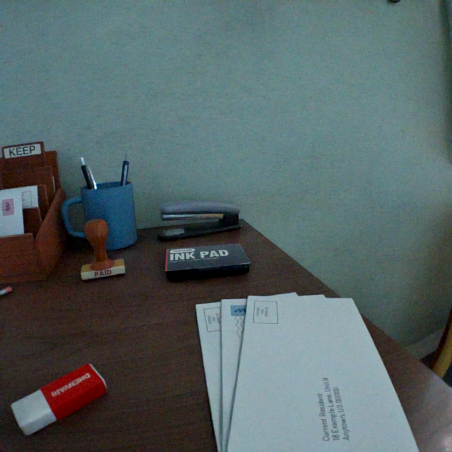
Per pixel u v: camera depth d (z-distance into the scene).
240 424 0.133
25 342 0.196
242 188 0.561
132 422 0.137
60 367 0.175
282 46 0.499
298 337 0.203
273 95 0.524
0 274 0.286
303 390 0.153
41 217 0.359
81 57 0.410
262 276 0.316
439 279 0.880
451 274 0.903
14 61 0.374
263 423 0.132
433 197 0.743
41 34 0.375
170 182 0.517
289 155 0.569
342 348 0.186
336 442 0.115
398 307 0.837
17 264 0.291
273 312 0.237
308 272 0.320
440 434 0.107
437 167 0.716
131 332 0.221
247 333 0.211
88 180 0.404
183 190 0.529
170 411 0.147
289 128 0.552
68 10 0.376
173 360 0.190
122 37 0.419
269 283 0.299
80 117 0.440
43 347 0.193
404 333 0.903
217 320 0.235
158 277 0.318
